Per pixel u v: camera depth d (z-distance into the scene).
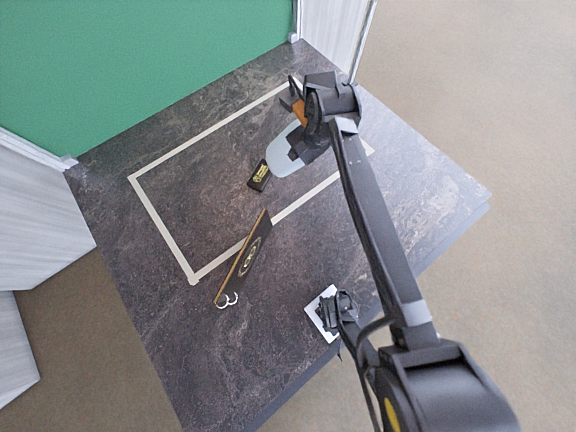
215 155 0.925
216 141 0.949
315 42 1.403
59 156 0.895
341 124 0.290
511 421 0.152
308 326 0.699
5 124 0.720
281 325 0.702
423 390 0.167
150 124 0.988
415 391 0.167
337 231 0.802
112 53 0.754
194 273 0.763
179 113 1.006
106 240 0.810
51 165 0.867
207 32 0.889
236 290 0.692
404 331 0.193
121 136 0.969
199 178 0.889
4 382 1.150
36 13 0.592
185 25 0.824
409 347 0.188
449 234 0.789
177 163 0.916
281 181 0.876
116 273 0.769
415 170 0.879
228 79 1.071
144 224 0.828
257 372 0.660
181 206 0.849
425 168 0.881
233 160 0.914
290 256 0.775
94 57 0.732
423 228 0.798
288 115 0.988
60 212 1.169
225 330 0.701
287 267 0.763
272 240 0.796
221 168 0.903
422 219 0.810
